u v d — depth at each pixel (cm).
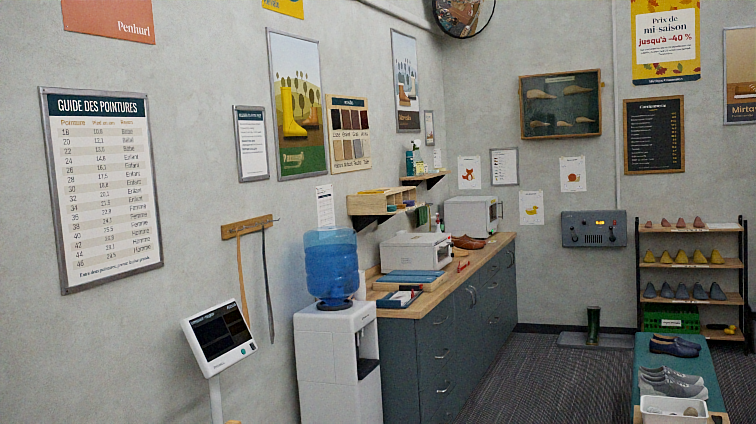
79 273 210.0
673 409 290.0
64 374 205.1
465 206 555.7
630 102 538.9
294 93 340.9
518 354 538.6
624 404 428.8
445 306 385.0
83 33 214.7
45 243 199.6
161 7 249.7
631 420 307.8
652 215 544.4
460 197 587.2
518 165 578.7
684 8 517.4
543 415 420.0
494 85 579.3
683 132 526.8
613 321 566.1
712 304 535.8
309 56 356.9
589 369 495.0
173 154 254.4
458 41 586.3
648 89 534.1
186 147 261.6
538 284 586.1
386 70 465.8
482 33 577.7
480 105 586.0
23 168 193.0
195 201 266.2
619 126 545.5
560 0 550.7
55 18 204.6
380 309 345.8
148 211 239.5
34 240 196.0
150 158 240.7
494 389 467.9
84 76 214.7
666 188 538.0
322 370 322.7
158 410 243.9
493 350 500.3
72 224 207.8
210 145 276.1
